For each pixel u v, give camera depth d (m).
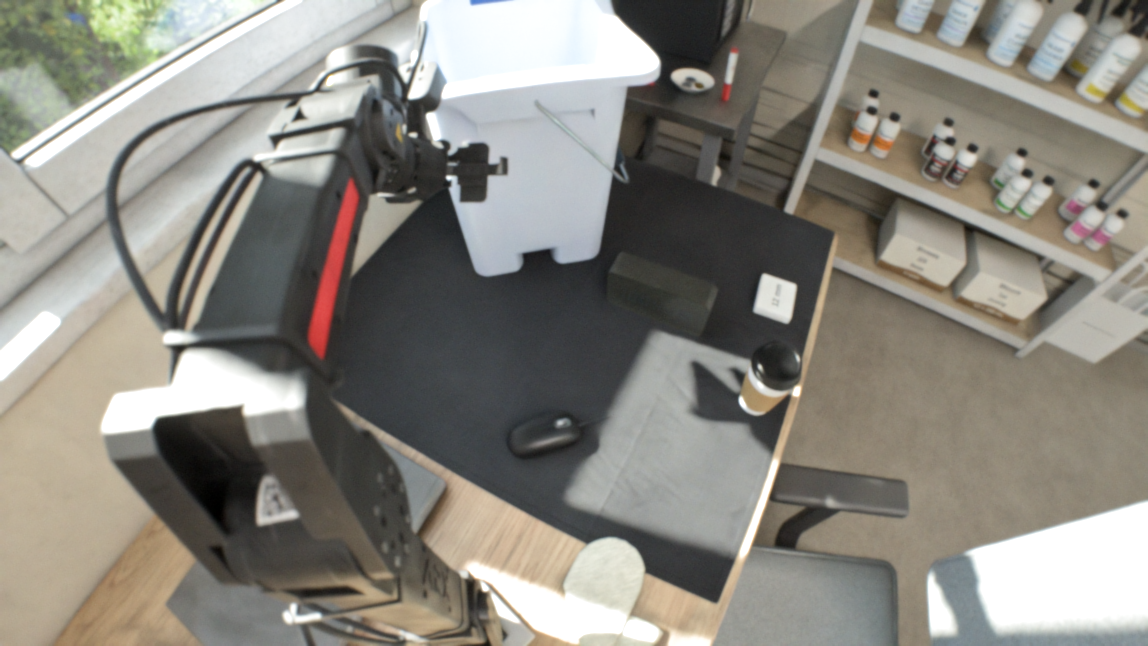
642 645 0.477
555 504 0.579
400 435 0.626
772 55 1.282
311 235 0.206
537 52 0.737
